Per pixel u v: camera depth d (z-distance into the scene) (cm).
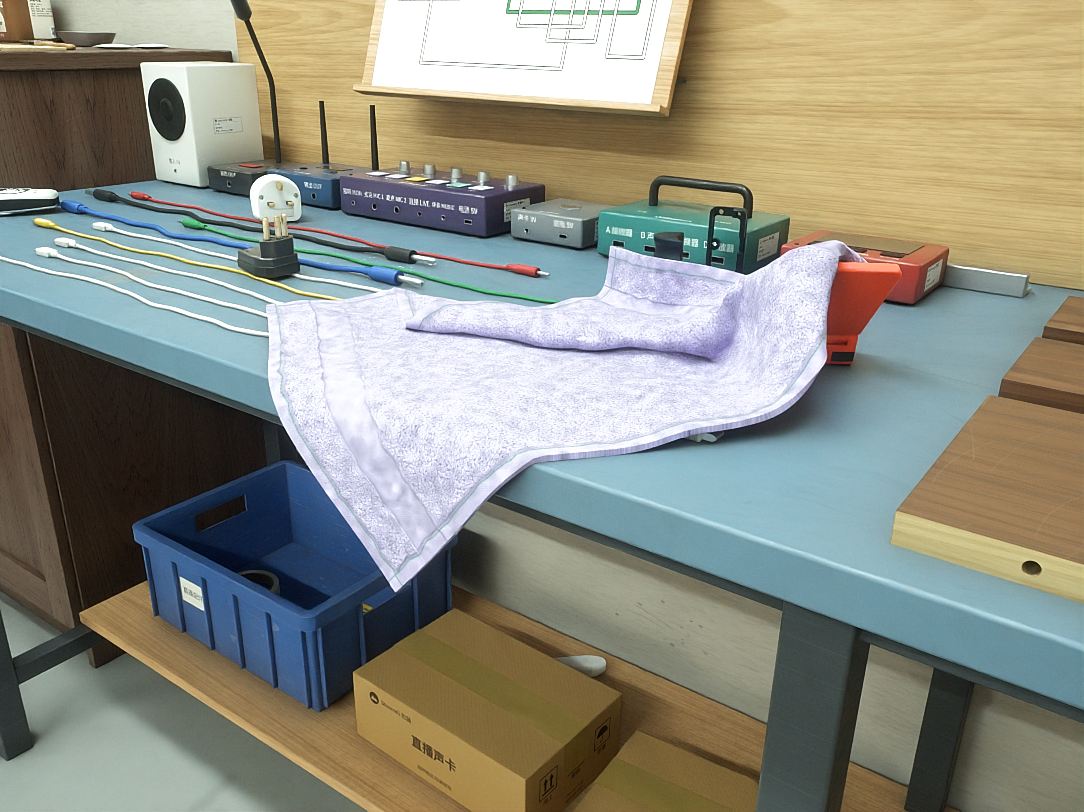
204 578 130.1
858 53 94.8
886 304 84.0
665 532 48.0
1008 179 90.2
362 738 122.2
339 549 158.1
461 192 107.2
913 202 96.0
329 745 121.0
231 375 67.0
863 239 90.2
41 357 138.9
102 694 153.5
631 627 139.4
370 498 58.7
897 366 68.4
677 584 131.7
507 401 57.4
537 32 107.5
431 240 106.3
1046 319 80.3
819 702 50.4
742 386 60.5
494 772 105.7
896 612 41.7
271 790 134.8
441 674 119.0
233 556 155.3
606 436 54.7
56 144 133.4
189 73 130.1
